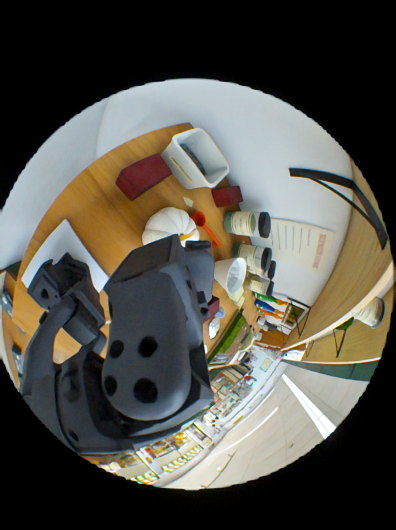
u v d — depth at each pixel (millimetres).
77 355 73
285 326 1085
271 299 599
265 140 116
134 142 117
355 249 89
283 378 4731
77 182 97
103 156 101
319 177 98
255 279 556
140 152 138
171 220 179
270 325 937
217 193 270
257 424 2609
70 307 68
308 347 875
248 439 1825
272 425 1637
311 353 698
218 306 370
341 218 121
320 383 1235
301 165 114
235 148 183
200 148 168
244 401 6147
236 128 121
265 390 5870
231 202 268
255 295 661
